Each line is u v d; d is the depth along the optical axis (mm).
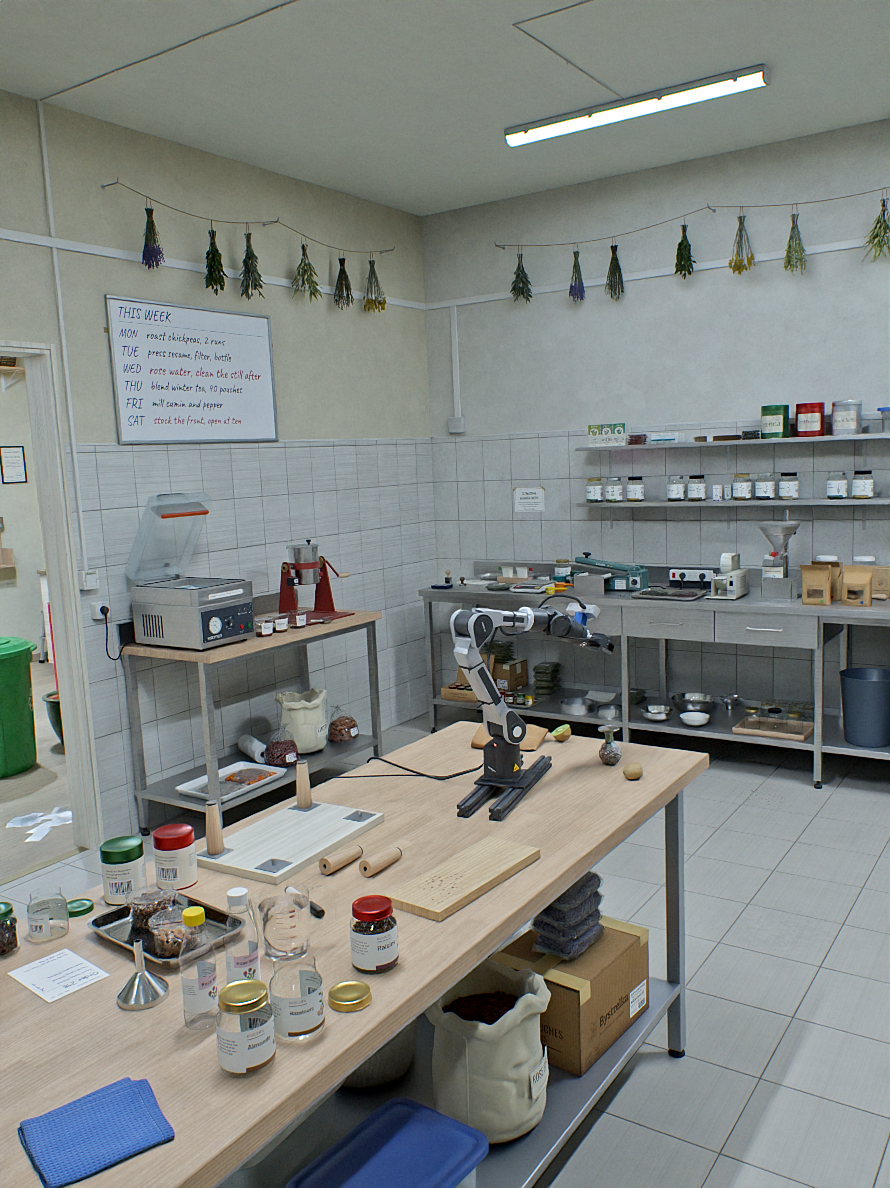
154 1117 1264
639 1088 2629
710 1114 2515
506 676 6122
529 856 2003
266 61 3757
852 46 3867
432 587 5950
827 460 5144
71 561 4264
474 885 1875
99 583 4397
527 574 6192
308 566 4925
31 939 1778
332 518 5700
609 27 3591
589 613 2520
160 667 4704
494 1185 1997
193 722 4891
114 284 4392
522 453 6132
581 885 2443
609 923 2610
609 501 5659
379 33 3554
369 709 6071
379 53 3730
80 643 4315
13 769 5602
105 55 3637
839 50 3901
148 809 4599
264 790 4540
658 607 5091
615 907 3671
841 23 3647
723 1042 2814
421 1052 2454
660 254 5471
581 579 5447
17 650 5550
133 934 1776
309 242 5435
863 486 4896
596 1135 2457
